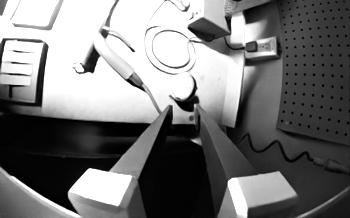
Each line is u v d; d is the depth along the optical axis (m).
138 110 0.316
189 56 0.358
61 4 0.198
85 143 0.304
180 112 0.372
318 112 0.198
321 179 0.171
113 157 0.266
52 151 0.221
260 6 0.352
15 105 0.181
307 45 0.217
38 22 0.179
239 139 0.429
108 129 0.455
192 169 0.378
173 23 0.329
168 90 0.347
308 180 0.203
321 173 0.176
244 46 0.365
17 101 0.174
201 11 0.282
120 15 0.265
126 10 0.269
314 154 0.207
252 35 0.397
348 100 0.128
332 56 0.159
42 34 0.192
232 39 0.430
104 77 0.271
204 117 0.086
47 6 0.180
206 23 0.308
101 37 0.234
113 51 0.249
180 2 0.330
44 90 0.213
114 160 0.267
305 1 0.190
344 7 0.090
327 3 0.133
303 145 0.239
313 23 0.188
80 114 0.255
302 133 0.230
